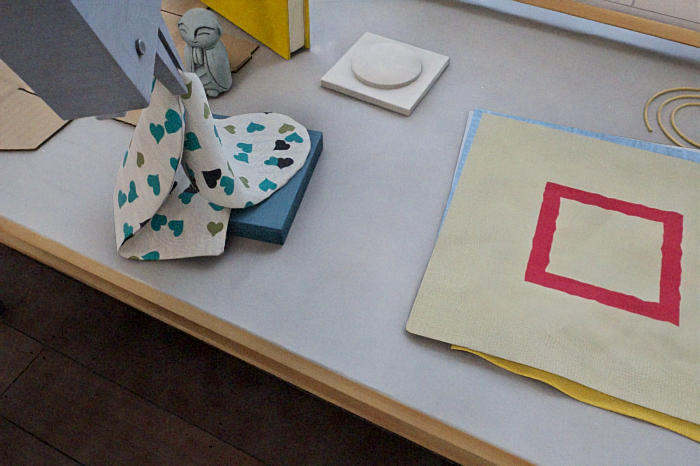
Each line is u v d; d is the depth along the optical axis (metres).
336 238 0.395
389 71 0.485
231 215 0.387
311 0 0.585
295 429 1.093
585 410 0.321
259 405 1.122
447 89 0.496
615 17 0.523
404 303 0.364
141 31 0.246
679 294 0.362
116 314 1.246
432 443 0.860
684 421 0.316
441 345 0.346
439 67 0.503
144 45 0.243
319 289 0.370
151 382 1.150
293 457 1.061
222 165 0.362
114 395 1.133
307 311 0.360
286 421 1.103
